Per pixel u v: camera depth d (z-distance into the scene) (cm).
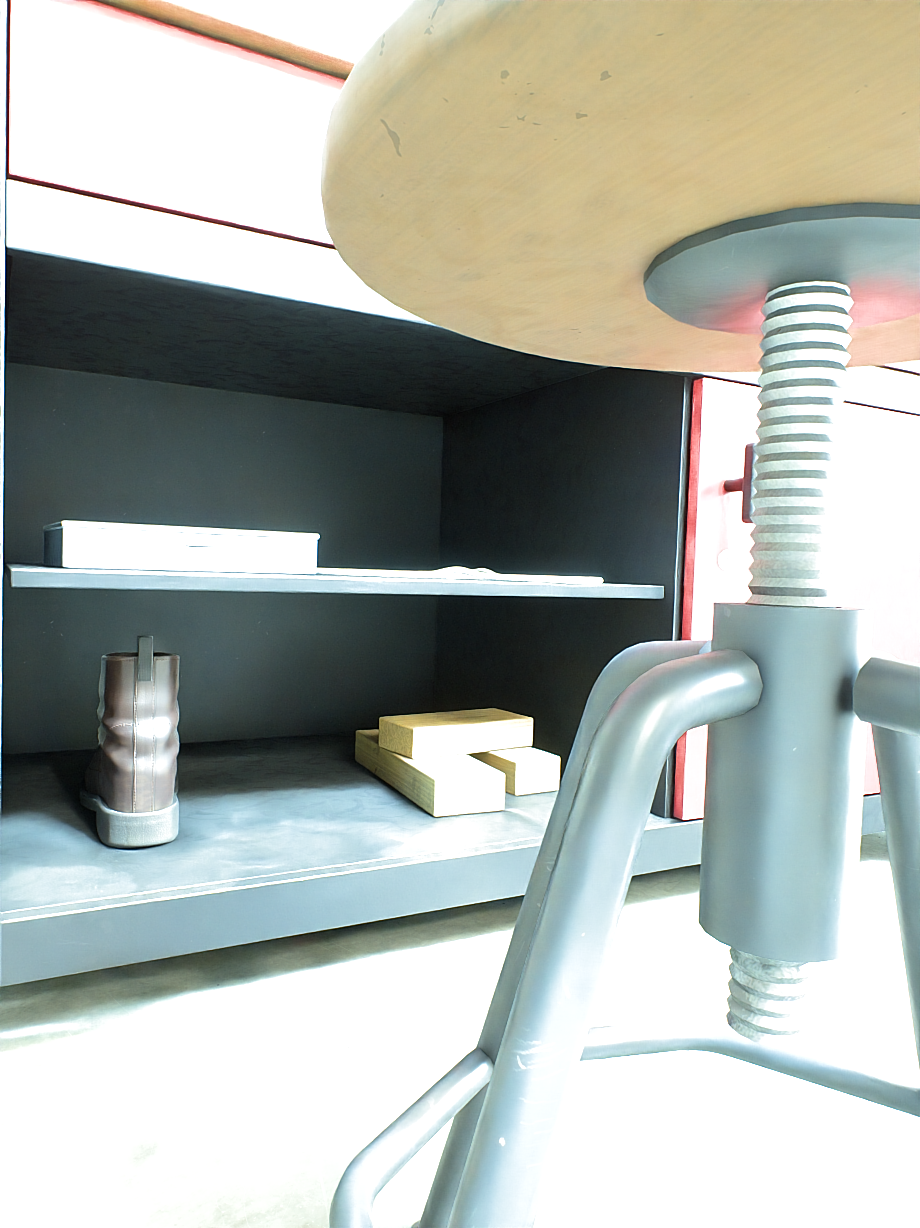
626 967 86.2
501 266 29.9
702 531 97.0
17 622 120.9
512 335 38.5
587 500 113.3
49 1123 59.6
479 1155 23.0
